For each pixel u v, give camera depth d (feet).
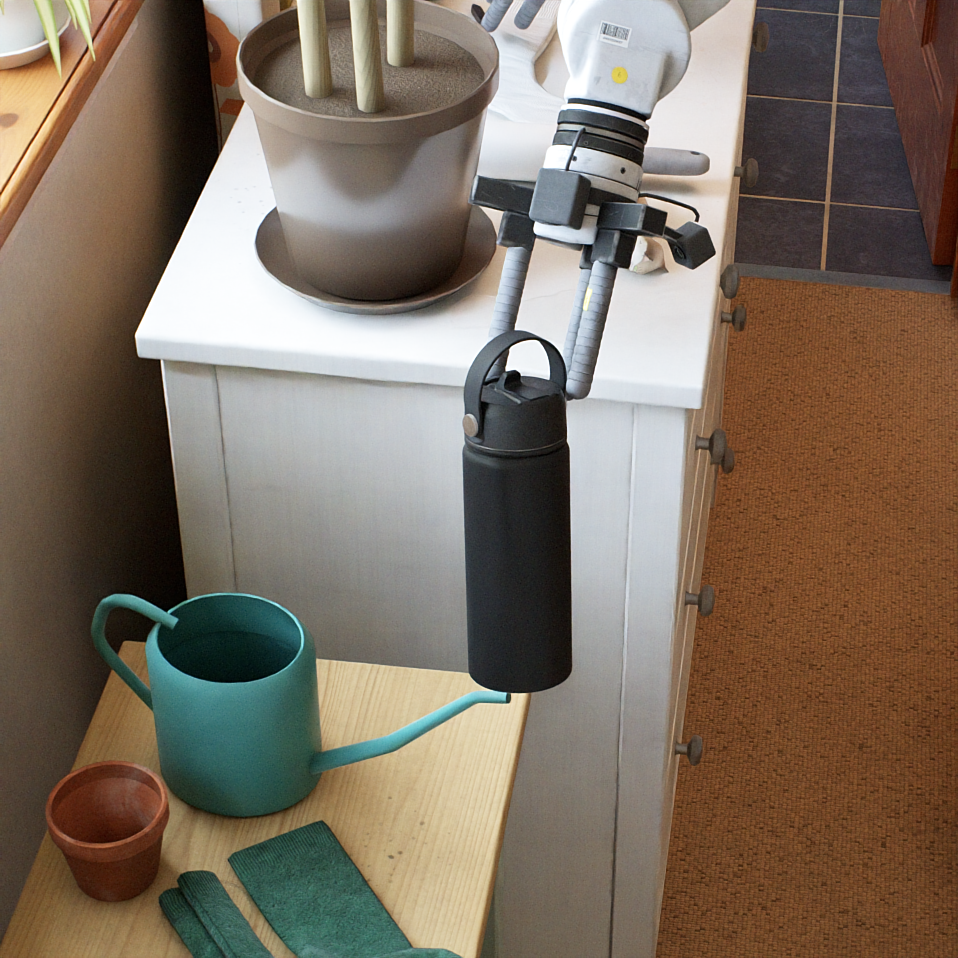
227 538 6.696
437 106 6.064
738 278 7.064
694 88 7.371
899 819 9.235
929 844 9.138
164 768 5.835
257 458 6.511
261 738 5.641
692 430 6.935
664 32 5.176
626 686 6.928
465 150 6.122
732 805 9.247
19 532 6.571
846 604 10.221
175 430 6.460
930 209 12.390
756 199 12.807
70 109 6.553
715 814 9.205
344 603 6.827
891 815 9.249
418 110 6.042
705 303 6.435
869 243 12.516
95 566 7.356
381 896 5.633
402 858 5.731
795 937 8.737
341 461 6.493
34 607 6.771
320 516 6.625
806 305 12.021
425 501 6.558
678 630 7.441
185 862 5.685
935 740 9.591
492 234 6.535
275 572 6.773
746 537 10.543
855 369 11.602
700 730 9.566
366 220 6.110
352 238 6.157
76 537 7.123
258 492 6.589
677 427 6.308
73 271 6.847
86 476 7.169
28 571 6.685
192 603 5.786
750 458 10.998
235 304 6.316
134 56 7.267
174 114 7.794
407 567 6.718
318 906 5.559
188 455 6.512
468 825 5.827
